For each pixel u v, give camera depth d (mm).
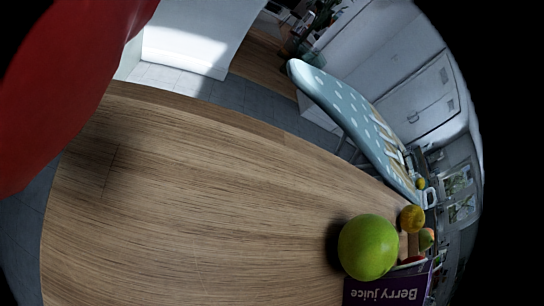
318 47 2113
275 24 2823
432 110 979
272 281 120
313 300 127
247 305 107
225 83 1464
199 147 134
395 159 464
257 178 145
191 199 119
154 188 111
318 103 330
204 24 946
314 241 148
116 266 84
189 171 124
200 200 121
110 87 118
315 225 154
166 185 115
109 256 84
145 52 1135
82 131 98
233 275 112
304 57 2447
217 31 1003
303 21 2755
